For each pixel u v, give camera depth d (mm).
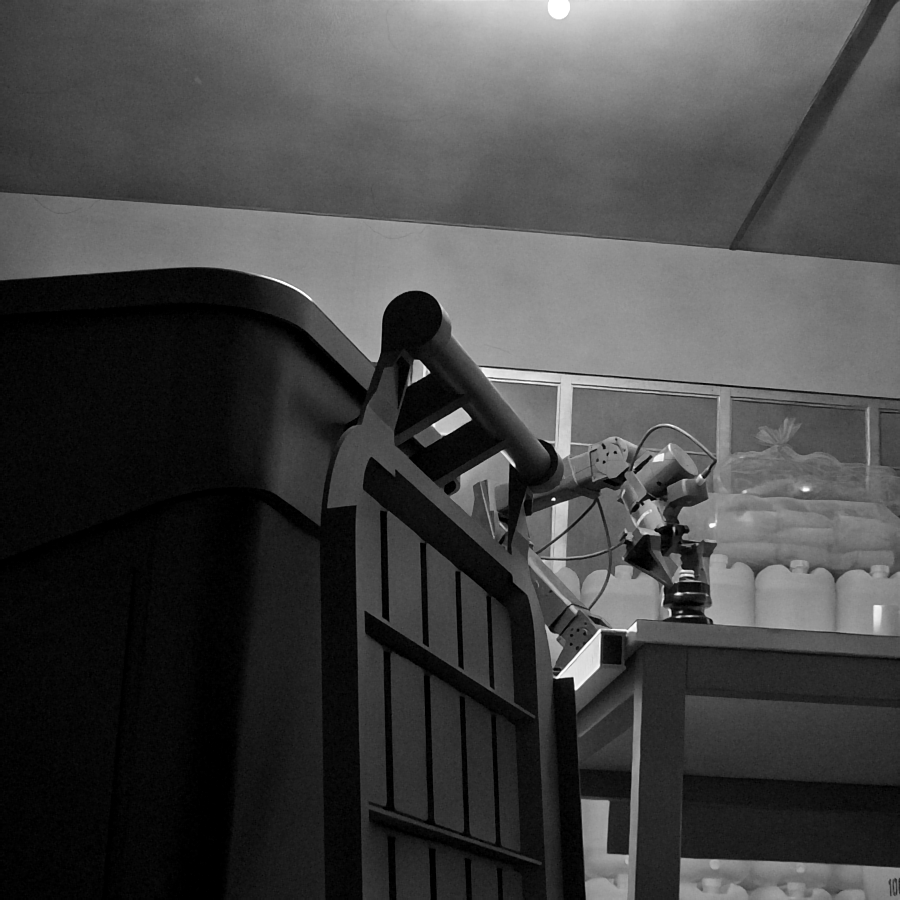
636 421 7009
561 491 2776
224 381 1297
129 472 1284
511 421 1530
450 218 7100
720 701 2299
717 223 6994
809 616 6223
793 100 5997
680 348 7065
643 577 6506
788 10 5445
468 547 1524
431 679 1406
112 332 1323
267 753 1318
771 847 3133
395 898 1257
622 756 2873
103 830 1219
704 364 7053
